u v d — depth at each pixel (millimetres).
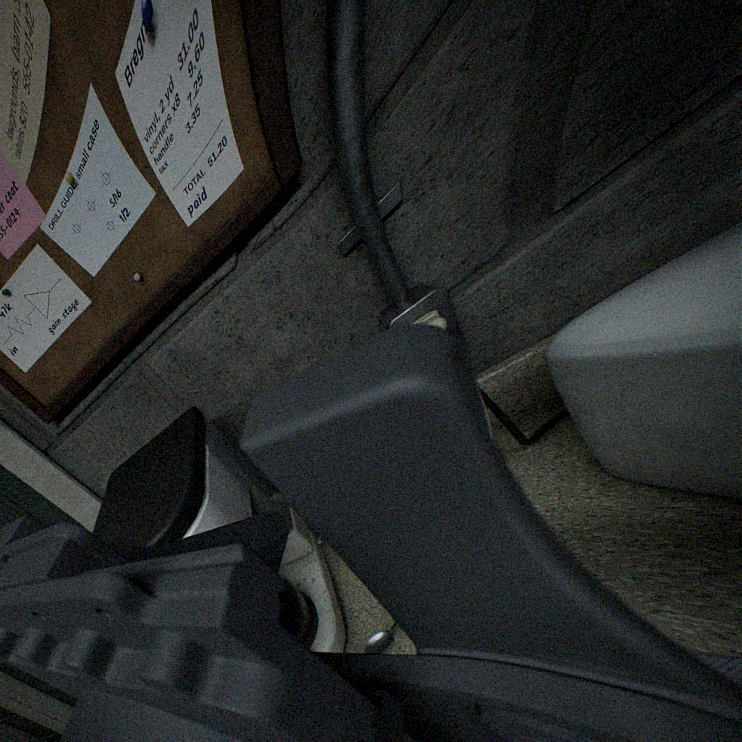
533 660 56
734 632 382
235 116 406
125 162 427
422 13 403
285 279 499
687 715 51
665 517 432
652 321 344
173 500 412
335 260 478
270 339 551
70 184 442
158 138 416
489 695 56
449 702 68
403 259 474
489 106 426
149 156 423
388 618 521
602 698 52
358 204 423
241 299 521
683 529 423
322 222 456
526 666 56
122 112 411
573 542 442
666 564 412
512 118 431
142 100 406
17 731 1602
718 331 327
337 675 51
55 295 521
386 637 504
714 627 385
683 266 354
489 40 412
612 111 440
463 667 59
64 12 397
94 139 421
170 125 411
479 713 63
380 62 409
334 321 525
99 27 396
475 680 57
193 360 580
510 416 567
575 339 368
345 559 53
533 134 441
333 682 50
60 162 434
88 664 59
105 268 497
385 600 58
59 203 454
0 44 408
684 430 381
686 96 444
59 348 571
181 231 462
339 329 532
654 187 467
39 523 109
